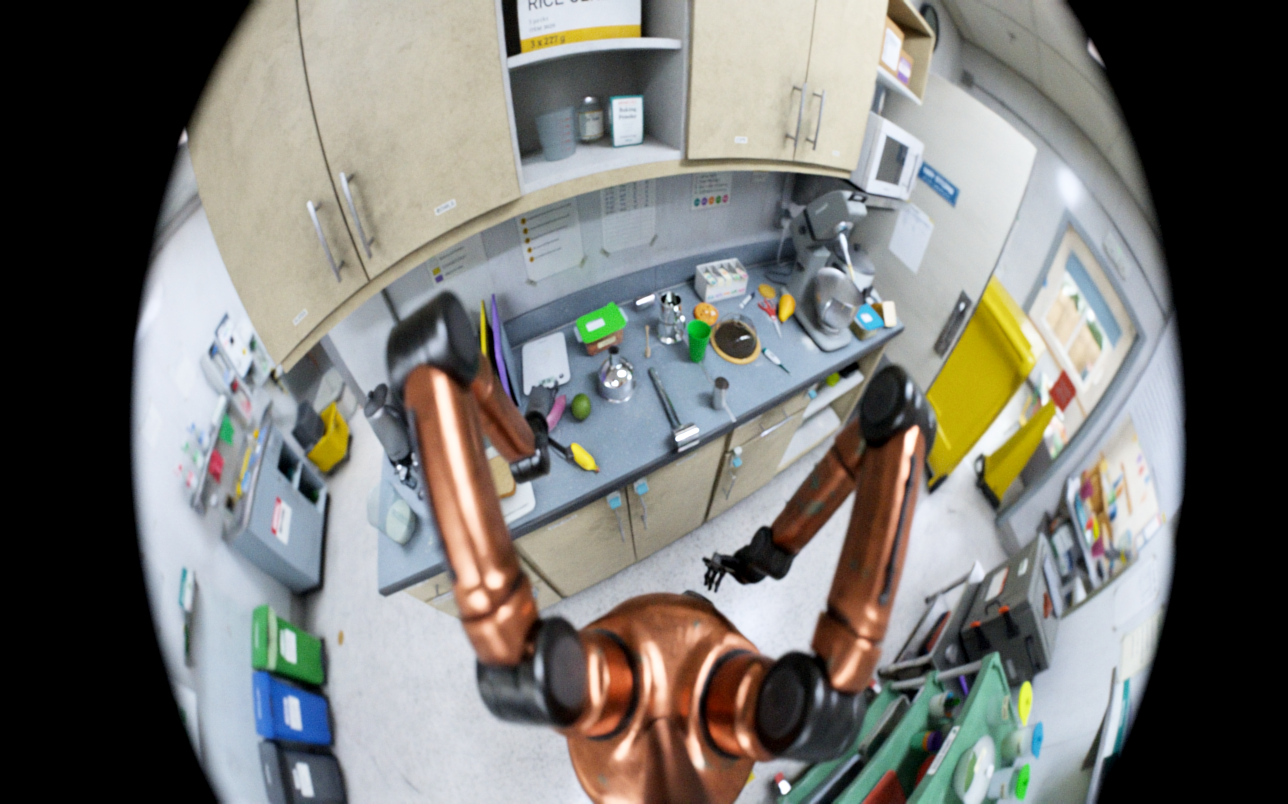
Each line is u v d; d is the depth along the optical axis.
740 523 1.750
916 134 0.878
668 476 1.047
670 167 0.666
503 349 0.878
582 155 0.636
